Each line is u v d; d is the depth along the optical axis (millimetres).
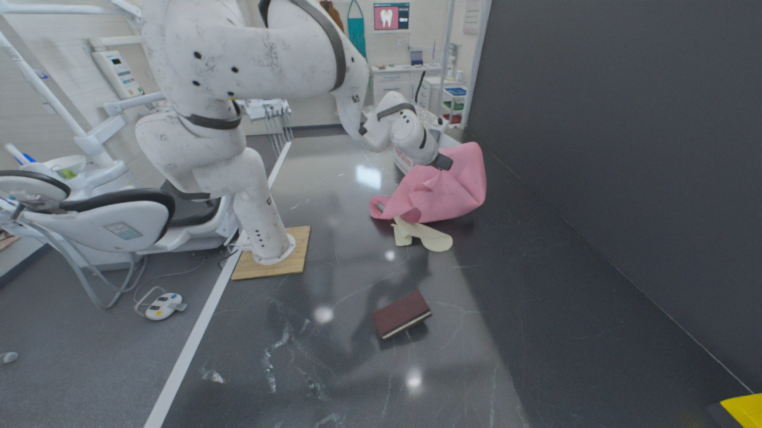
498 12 1069
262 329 544
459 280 635
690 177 493
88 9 1570
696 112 476
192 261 1915
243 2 2989
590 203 716
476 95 1328
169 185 472
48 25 1715
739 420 380
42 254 1992
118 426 1134
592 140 692
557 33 776
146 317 1555
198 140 404
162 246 1435
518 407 427
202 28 243
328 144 1350
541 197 912
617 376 460
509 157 1085
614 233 655
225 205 1834
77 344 1431
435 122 615
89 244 1223
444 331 533
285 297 606
